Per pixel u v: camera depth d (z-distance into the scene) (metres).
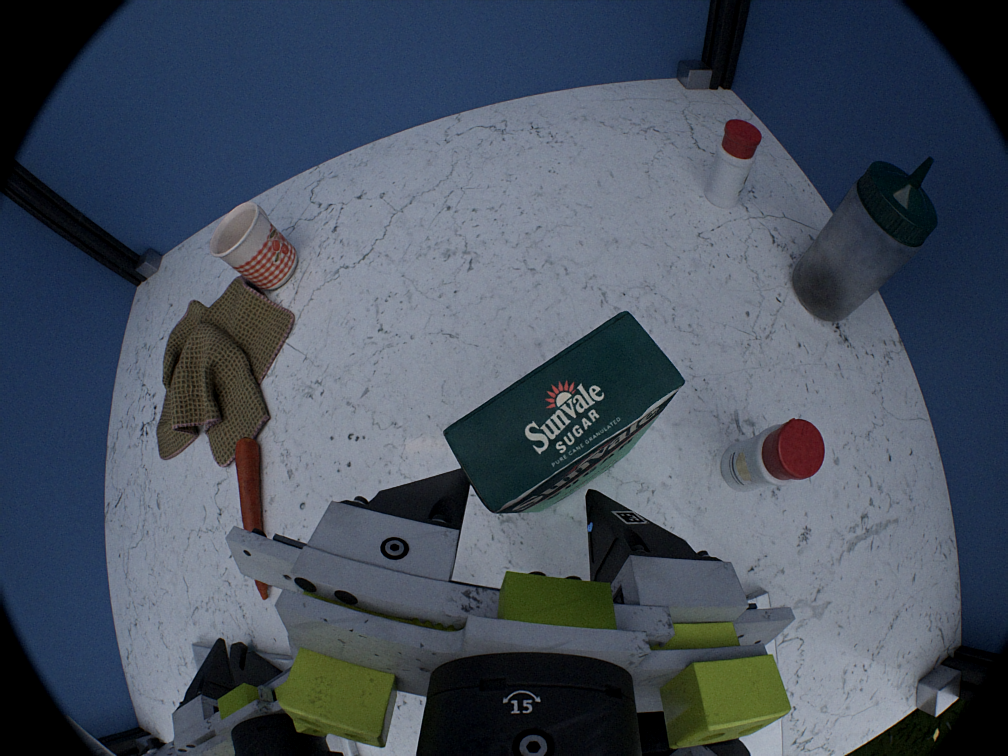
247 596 0.315
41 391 0.299
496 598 0.095
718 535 0.273
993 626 0.134
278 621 0.303
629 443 0.204
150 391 0.425
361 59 0.353
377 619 0.082
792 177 0.360
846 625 0.224
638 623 0.094
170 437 0.378
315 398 0.366
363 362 0.368
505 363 0.344
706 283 0.337
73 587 0.279
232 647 0.277
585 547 0.289
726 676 0.076
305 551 0.093
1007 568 0.136
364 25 0.309
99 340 0.426
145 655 0.306
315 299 0.404
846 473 0.264
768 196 0.356
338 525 0.105
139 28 0.173
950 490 0.227
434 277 0.384
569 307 0.350
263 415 0.359
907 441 0.257
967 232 0.162
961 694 0.130
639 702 0.095
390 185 0.442
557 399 0.145
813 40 0.229
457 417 0.336
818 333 0.304
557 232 0.377
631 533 0.141
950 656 0.173
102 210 0.369
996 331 0.156
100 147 0.278
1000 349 0.154
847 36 0.184
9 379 0.239
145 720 0.274
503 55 0.393
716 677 0.076
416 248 0.400
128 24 0.158
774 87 0.334
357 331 0.380
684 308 0.333
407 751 0.251
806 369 0.297
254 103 0.355
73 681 0.204
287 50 0.305
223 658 0.198
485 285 0.371
